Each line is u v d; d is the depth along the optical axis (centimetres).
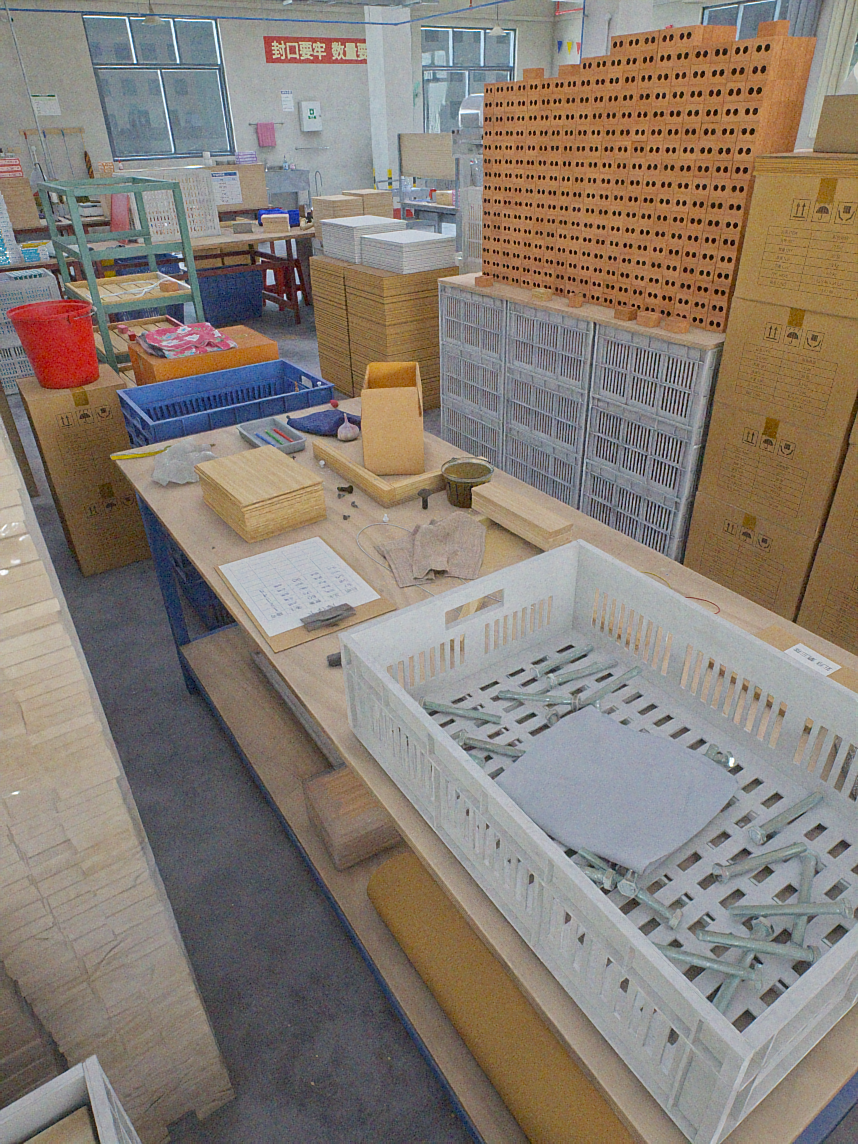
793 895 77.4
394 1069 137.9
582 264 294.4
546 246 308.3
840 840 83.2
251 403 225.5
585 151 276.0
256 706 196.7
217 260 800.7
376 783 93.9
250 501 144.1
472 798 75.5
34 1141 65.1
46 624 76.4
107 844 91.9
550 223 302.0
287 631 122.0
